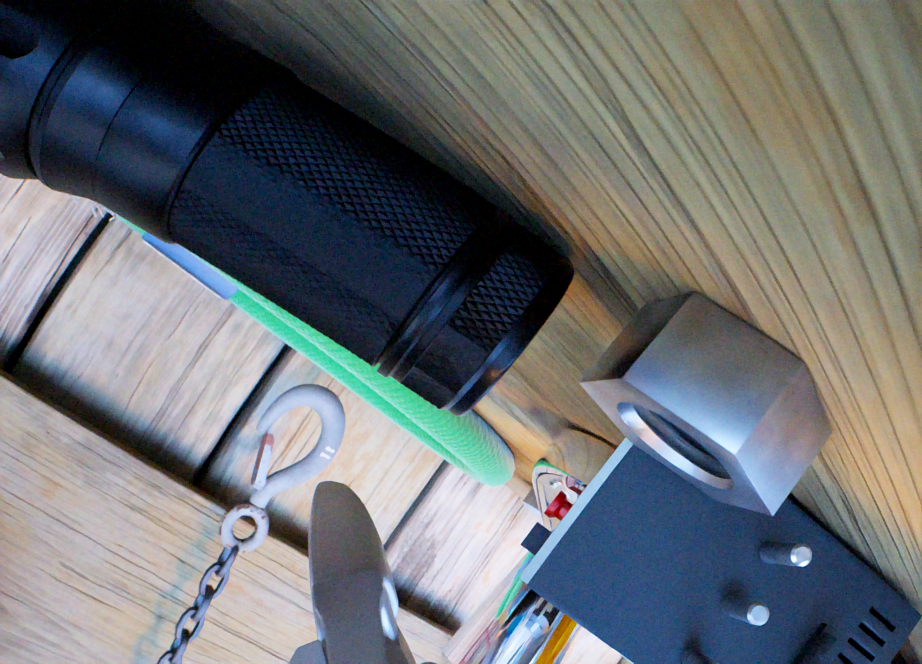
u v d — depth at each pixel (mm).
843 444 108
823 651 146
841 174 52
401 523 636
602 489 142
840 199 55
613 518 144
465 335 93
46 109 52
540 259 95
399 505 613
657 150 64
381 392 284
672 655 150
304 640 572
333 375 378
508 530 714
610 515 143
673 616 148
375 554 141
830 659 146
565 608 145
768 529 149
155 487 417
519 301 93
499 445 354
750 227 69
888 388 83
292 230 78
